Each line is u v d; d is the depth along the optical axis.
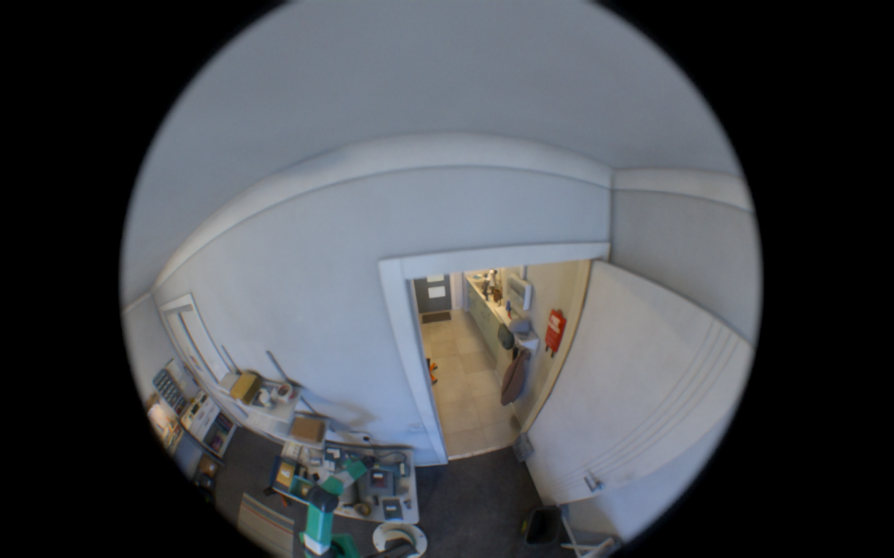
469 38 0.067
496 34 0.055
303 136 0.211
